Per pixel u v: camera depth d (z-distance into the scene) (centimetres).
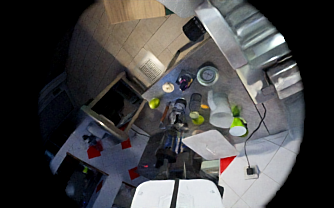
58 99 199.0
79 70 183.2
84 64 171.7
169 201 11.5
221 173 80.4
